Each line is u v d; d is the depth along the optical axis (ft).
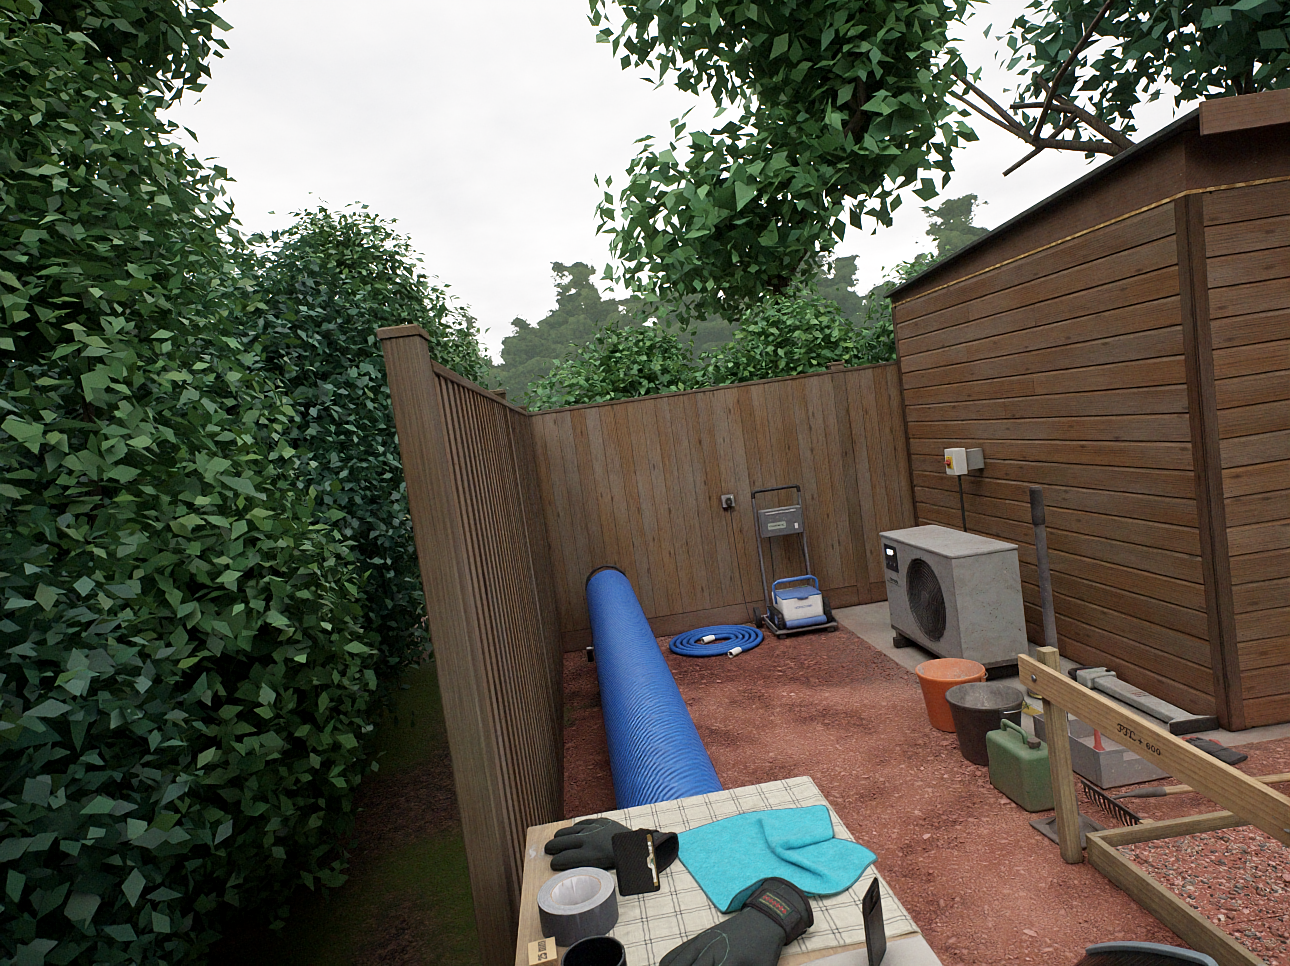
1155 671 12.497
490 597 6.532
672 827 5.010
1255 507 11.043
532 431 19.175
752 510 19.801
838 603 20.184
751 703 14.628
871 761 11.743
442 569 4.884
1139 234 11.502
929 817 10.053
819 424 19.808
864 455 19.969
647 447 19.464
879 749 12.092
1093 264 12.497
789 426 19.745
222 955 9.363
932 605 15.927
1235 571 11.085
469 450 6.519
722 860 4.562
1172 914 7.597
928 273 17.412
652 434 19.442
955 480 17.808
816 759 12.038
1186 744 6.689
